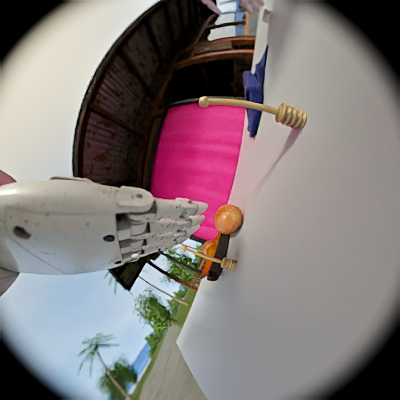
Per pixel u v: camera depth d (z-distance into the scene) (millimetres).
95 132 430
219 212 185
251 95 110
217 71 1417
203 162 765
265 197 104
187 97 1814
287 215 52
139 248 57
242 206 224
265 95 89
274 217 71
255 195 146
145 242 62
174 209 54
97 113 314
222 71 1370
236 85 963
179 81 1158
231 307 59
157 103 849
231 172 689
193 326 102
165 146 858
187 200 69
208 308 111
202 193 819
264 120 118
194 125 706
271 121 88
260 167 142
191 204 67
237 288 76
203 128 689
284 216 56
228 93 3023
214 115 610
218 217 180
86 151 422
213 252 204
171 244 91
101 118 406
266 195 102
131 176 1291
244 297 54
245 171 287
